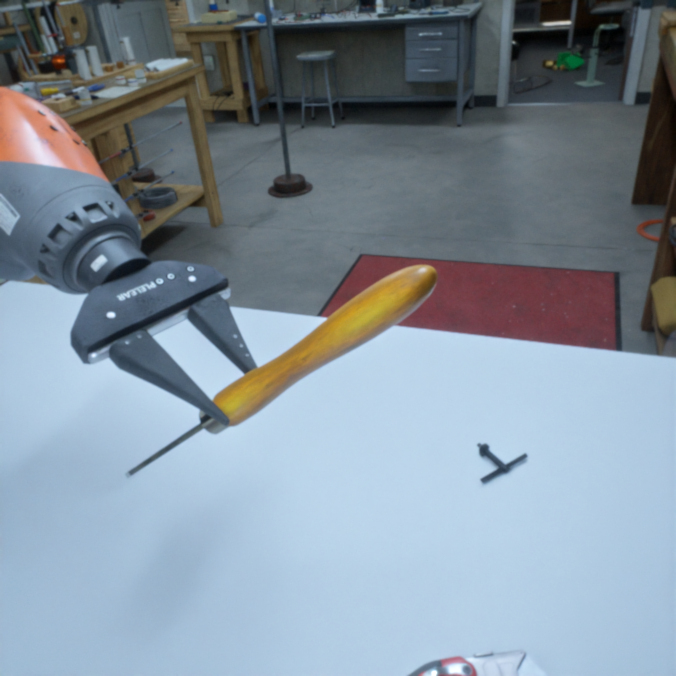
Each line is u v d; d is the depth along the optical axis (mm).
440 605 610
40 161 548
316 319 1082
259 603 627
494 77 5420
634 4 2957
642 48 4964
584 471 740
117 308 520
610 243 3108
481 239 3273
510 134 4800
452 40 4758
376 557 661
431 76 4940
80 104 2665
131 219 572
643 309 2579
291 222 3685
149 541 704
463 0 5112
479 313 2647
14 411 930
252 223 3720
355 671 563
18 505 769
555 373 901
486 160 4337
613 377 883
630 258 2959
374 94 5825
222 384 944
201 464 801
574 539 661
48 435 876
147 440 850
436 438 806
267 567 662
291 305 2848
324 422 851
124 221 563
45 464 827
